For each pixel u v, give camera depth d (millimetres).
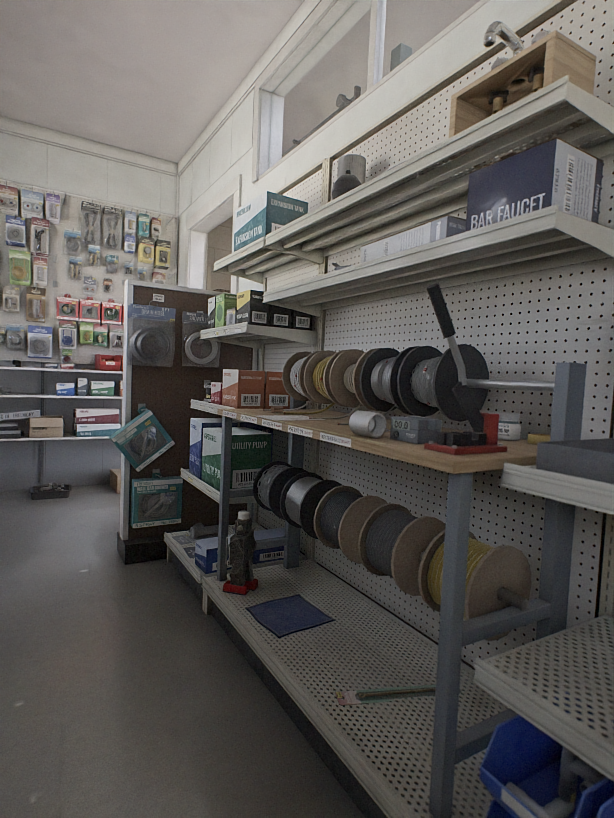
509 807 724
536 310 1206
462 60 1459
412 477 1582
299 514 1547
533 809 746
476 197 1066
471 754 910
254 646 1460
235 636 1684
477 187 1064
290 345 2302
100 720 1309
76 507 3269
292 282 2288
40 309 3520
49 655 1591
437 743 886
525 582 1054
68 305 3620
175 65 2751
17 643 1653
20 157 3486
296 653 1396
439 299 889
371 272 1326
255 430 2120
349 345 1888
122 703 1378
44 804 1056
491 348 1319
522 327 1239
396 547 1159
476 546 1057
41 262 3481
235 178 2947
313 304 2030
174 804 1067
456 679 873
